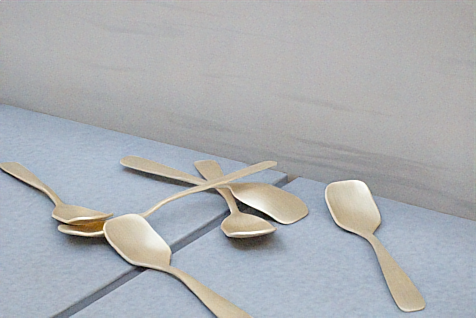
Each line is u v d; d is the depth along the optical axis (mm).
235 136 866
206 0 837
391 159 797
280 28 810
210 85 862
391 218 783
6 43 966
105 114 931
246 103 849
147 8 870
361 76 787
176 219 796
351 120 804
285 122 836
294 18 801
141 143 907
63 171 870
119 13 887
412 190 796
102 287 726
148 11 870
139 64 893
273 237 768
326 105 811
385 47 769
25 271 744
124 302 706
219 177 837
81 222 774
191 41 858
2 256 762
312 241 761
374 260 736
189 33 856
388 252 744
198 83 868
